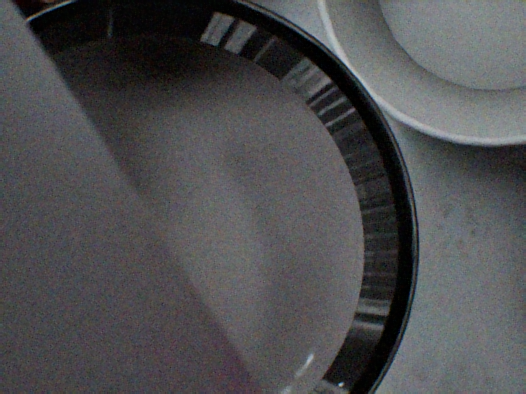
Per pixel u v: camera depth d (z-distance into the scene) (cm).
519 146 43.6
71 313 5.6
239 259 17.7
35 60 7.3
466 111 40.4
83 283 5.9
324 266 17.8
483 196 44.1
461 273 44.6
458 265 44.6
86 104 17.5
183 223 17.6
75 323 5.5
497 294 44.5
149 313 6.5
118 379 5.6
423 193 44.4
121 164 17.5
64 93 7.4
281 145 17.8
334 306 17.7
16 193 5.8
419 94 40.5
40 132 6.6
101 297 6.0
